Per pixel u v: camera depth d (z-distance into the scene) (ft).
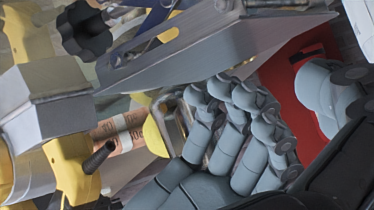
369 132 0.693
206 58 1.654
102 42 1.842
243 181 2.233
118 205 7.629
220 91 2.089
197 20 1.516
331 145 0.679
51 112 3.274
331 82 0.794
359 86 0.765
